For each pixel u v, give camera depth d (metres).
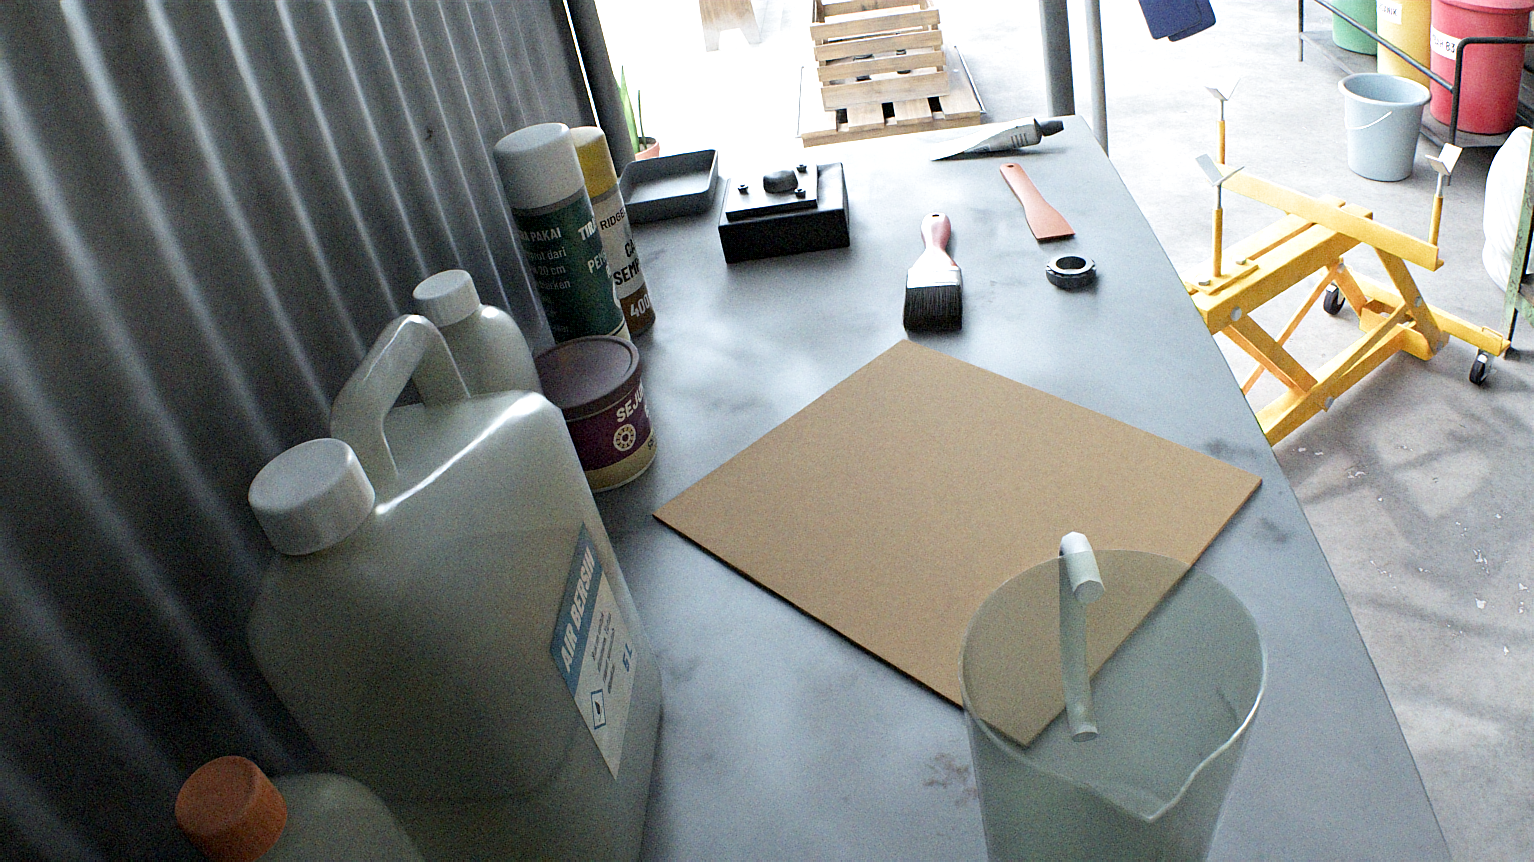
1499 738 1.338
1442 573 1.621
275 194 0.659
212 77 0.593
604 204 0.938
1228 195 2.848
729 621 0.693
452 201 0.970
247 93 0.624
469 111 1.012
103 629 0.461
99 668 0.454
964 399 0.836
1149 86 3.627
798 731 0.610
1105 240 1.014
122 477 0.494
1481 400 1.951
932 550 0.707
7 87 0.412
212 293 0.593
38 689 0.403
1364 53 3.327
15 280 0.423
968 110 3.416
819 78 3.551
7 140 0.408
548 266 0.856
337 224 0.747
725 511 0.777
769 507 0.772
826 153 1.309
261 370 0.637
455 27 1.005
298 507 0.370
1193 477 0.715
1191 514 0.686
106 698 0.451
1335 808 0.492
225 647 0.565
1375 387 2.055
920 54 3.482
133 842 0.450
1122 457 0.746
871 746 0.592
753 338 0.975
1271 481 0.702
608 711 0.530
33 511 0.422
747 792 0.580
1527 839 1.193
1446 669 1.465
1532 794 1.246
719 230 1.081
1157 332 0.872
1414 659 1.498
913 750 0.584
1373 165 2.764
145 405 0.510
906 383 0.868
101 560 0.461
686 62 4.815
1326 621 0.594
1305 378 1.857
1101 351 0.864
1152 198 2.899
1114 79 3.731
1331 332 2.239
